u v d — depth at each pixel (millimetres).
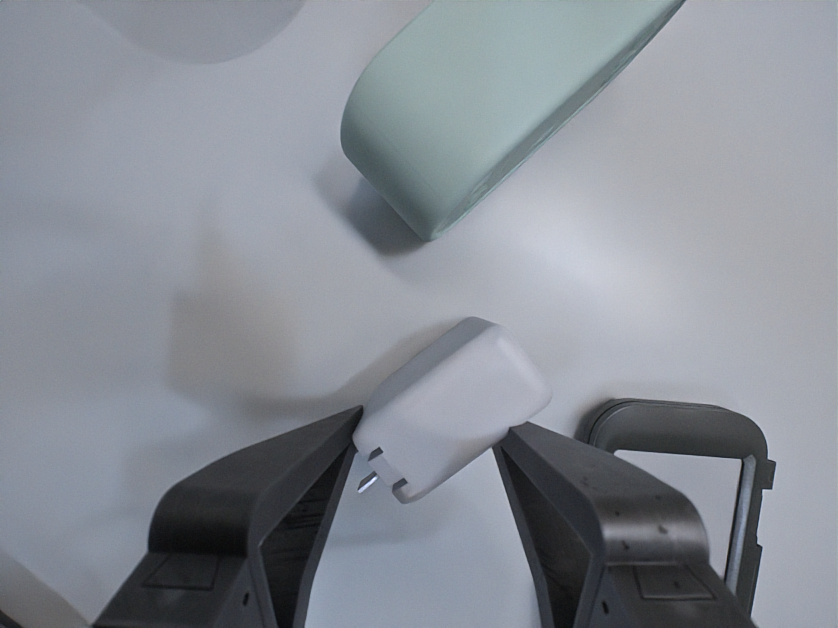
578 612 71
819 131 168
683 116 169
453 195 111
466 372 111
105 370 179
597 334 175
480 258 174
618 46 105
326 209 174
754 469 157
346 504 181
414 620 184
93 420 180
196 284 176
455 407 111
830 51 166
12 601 186
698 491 161
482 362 110
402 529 181
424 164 111
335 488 110
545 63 104
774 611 181
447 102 105
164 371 179
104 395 180
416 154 111
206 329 177
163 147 173
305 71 170
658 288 173
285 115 172
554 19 104
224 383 179
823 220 171
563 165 171
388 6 168
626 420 157
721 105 168
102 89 172
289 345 177
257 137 172
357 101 112
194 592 57
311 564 93
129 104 172
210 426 180
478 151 106
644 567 61
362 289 175
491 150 106
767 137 169
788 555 179
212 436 180
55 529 184
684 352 175
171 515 64
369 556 182
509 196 172
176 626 52
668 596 56
